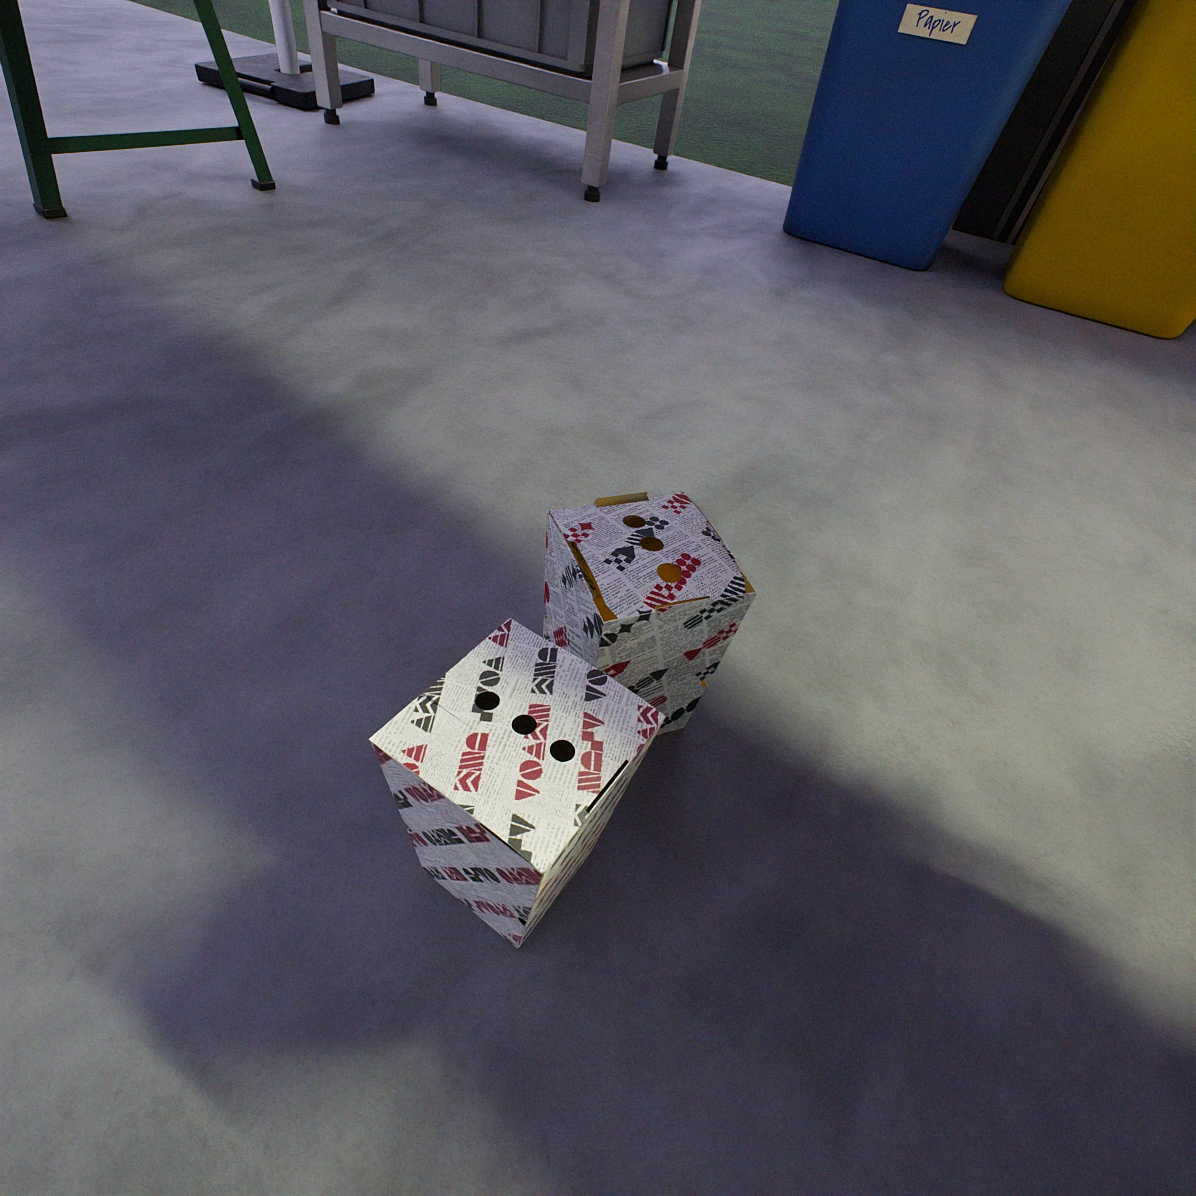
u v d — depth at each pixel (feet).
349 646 1.760
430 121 5.633
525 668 1.155
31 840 1.338
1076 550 2.470
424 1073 1.154
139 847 1.351
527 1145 1.106
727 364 3.166
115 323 2.740
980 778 1.717
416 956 1.276
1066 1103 1.248
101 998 1.175
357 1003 1.212
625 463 2.494
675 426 2.719
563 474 2.398
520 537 2.138
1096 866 1.587
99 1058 1.120
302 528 2.044
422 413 2.559
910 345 3.601
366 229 3.787
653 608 1.280
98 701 1.562
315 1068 1.142
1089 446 3.050
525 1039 1.206
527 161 5.161
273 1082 1.123
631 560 1.340
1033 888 1.528
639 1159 1.112
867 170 4.237
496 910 1.210
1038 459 2.909
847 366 3.319
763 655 1.918
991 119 3.852
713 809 1.565
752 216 4.890
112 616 1.733
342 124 5.225
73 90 4.870
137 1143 1.057
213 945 1.248
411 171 4.627
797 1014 1.288
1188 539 2.613
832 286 4.081
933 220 4.249
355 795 1.481
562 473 2.402
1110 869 1.587
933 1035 1.294
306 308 3.038
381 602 1.878
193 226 3.513
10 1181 1.016
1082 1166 1.188
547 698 1.111
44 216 3.324
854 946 1.389
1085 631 2.163
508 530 2.154
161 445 2.236
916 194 4.201
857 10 3.811
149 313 2.831
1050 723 1.875
